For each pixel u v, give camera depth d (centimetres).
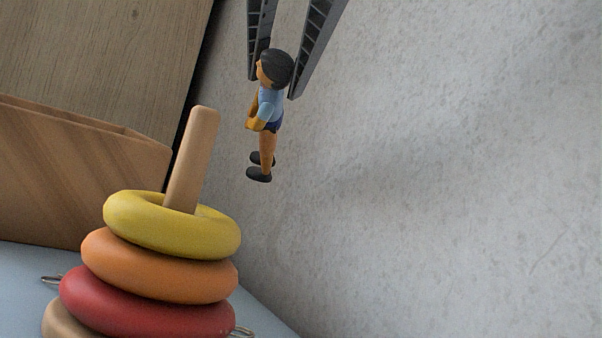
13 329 32.7
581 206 31.4
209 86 80.4
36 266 44.2
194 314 32.4
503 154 36.4
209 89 80.1
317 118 55.3
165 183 86.3
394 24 48.6
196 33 80.1
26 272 42.3
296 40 62.3
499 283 34.5
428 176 41.3
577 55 33.7
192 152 34.2
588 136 32.0
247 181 64.4
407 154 43.6
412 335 39.2
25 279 40.8
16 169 47.3
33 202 48.4
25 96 71.8
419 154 42.6
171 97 80.1
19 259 44.6
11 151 46.9
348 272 46.3
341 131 51.5
